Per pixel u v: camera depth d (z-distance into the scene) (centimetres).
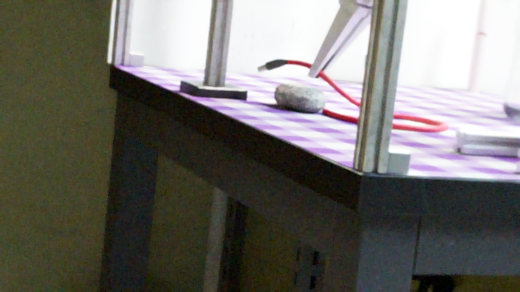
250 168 109.1
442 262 91.2
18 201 192.6
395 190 87.3
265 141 103.4
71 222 196.6
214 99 124.1
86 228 197.8
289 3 160.9
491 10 174.7
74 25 190.7
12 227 193.1
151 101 135.5
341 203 89.1
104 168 197.0
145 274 153.9
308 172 94.8
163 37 155.9
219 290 207.3
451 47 173.1
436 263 91.0
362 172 86.2
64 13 189.7
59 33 190.0
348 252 89.8
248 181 109.4
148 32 155.7
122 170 150.0
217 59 126.8
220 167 116.4
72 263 198.0
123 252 152.1
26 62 188.9
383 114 86.1
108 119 195.6
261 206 106.2
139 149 150.3
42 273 196.4
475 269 92.5
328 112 119.6
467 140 101.7
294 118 115.0
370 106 85.4
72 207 196.2
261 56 161.2
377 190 86.7
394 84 85.6
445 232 90.8
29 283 195.9
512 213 91.6
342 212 91.1
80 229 197.4
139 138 142.7
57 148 193.4
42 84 190.5
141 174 151.1
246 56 160.7
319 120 115.6
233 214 202.5
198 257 206.3
